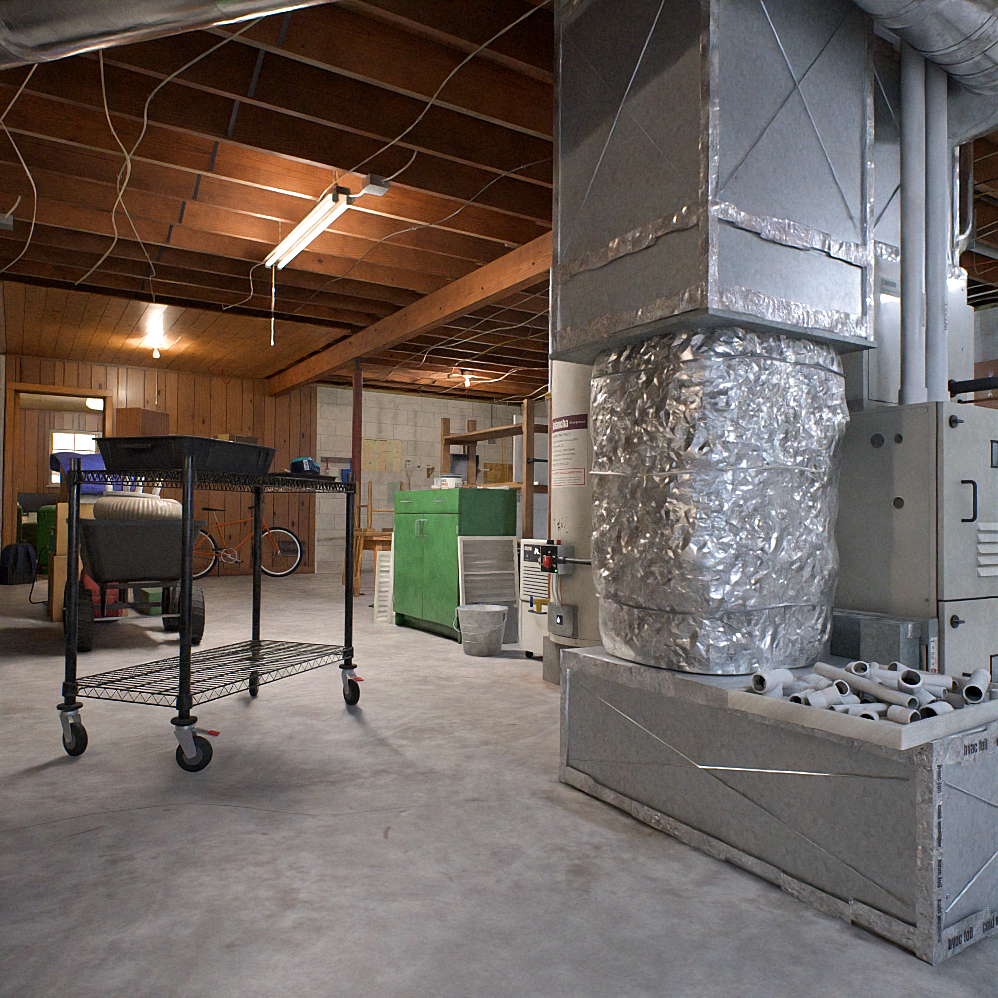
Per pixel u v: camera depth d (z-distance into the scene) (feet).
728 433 5.912
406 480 34.965
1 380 26.955
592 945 4.402
